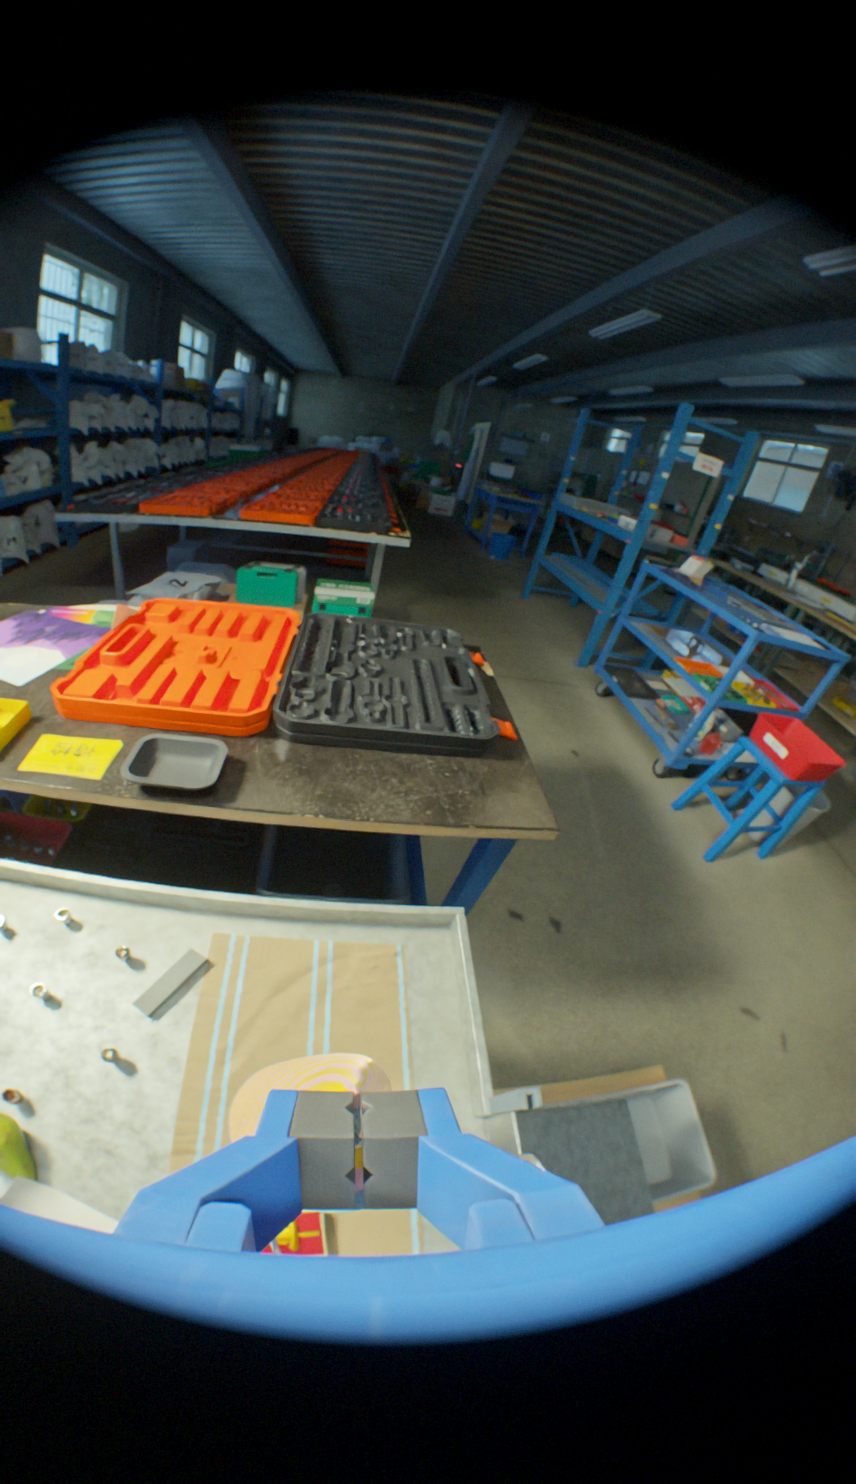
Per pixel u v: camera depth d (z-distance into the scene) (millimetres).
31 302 2535
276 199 2574
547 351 7001
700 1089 826
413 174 2064
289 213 2846
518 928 1236
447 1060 433
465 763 703
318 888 1096
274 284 5083
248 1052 410
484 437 5624
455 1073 420
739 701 1645
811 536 5758
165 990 442
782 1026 967
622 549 6209
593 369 7214
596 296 3704
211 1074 381
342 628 1009
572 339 5894
